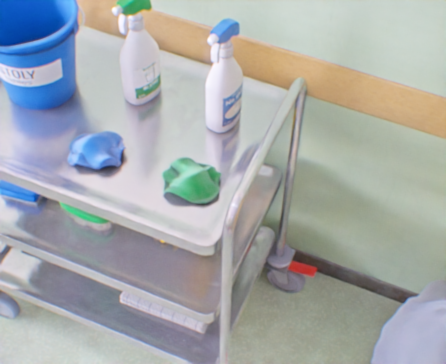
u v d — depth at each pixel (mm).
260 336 2221
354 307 2289
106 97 1700
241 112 1679
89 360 2162
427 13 1513
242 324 2245
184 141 1621
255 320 2254
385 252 2158
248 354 2184
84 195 1513
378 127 1805
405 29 1564
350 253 2232
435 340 1826
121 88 1719
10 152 1591
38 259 2084
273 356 2182
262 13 1690
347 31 1630
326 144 1924
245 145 1618
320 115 1855
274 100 1705
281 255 2179
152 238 1799
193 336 1948
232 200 1394
